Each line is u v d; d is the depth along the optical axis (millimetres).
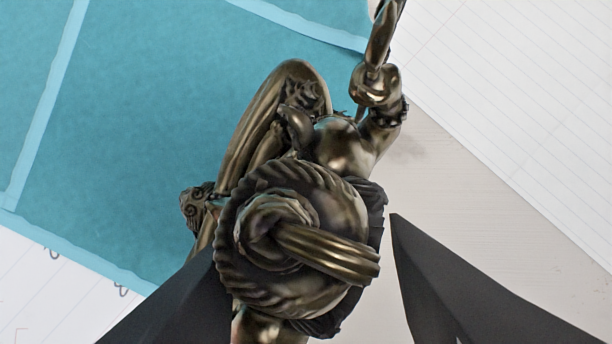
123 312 283
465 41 277
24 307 289
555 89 270
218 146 285
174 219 284
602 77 268
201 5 294
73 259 288
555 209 264
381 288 270
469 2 279
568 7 273
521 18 275
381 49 73
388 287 270
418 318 91
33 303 289
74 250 288
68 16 300
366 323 269
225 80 288
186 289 89
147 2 298
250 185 75
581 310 259
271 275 73
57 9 302
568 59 271
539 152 268
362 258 58
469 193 270
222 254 74
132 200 287
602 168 264
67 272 289
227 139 285
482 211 269
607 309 258
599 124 266
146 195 287
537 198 266
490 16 277
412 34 280
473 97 274
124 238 286
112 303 284
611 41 269
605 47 269
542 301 261
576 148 266
